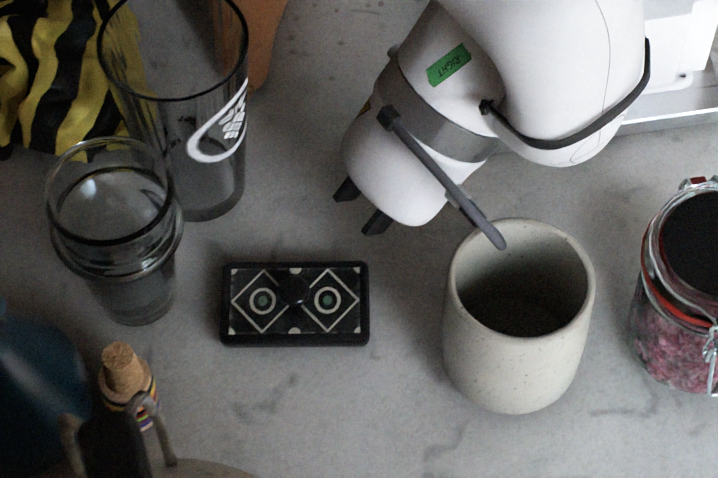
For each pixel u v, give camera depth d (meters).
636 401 0.934
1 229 1.003
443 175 0.835
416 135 0.846
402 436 0.924
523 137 0.792
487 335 0.844
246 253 0.992
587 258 0.868
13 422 0.863
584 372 0.945
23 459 0.880
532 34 0.714
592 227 0.999
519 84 0.745
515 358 0.854
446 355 0.910
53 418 0.877
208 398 0.938
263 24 1.044
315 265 0.971
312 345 0.946
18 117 1.004
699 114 1.029
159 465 0.722
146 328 0.964
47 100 1.003
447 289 0.862
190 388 0.942
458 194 0.836
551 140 0.787
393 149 0.868
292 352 0.954
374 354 0.953
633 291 0.974
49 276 0.984
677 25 0.981
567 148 0.803
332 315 0.952
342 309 0.954
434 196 0.875
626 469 0.911
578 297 0.898
